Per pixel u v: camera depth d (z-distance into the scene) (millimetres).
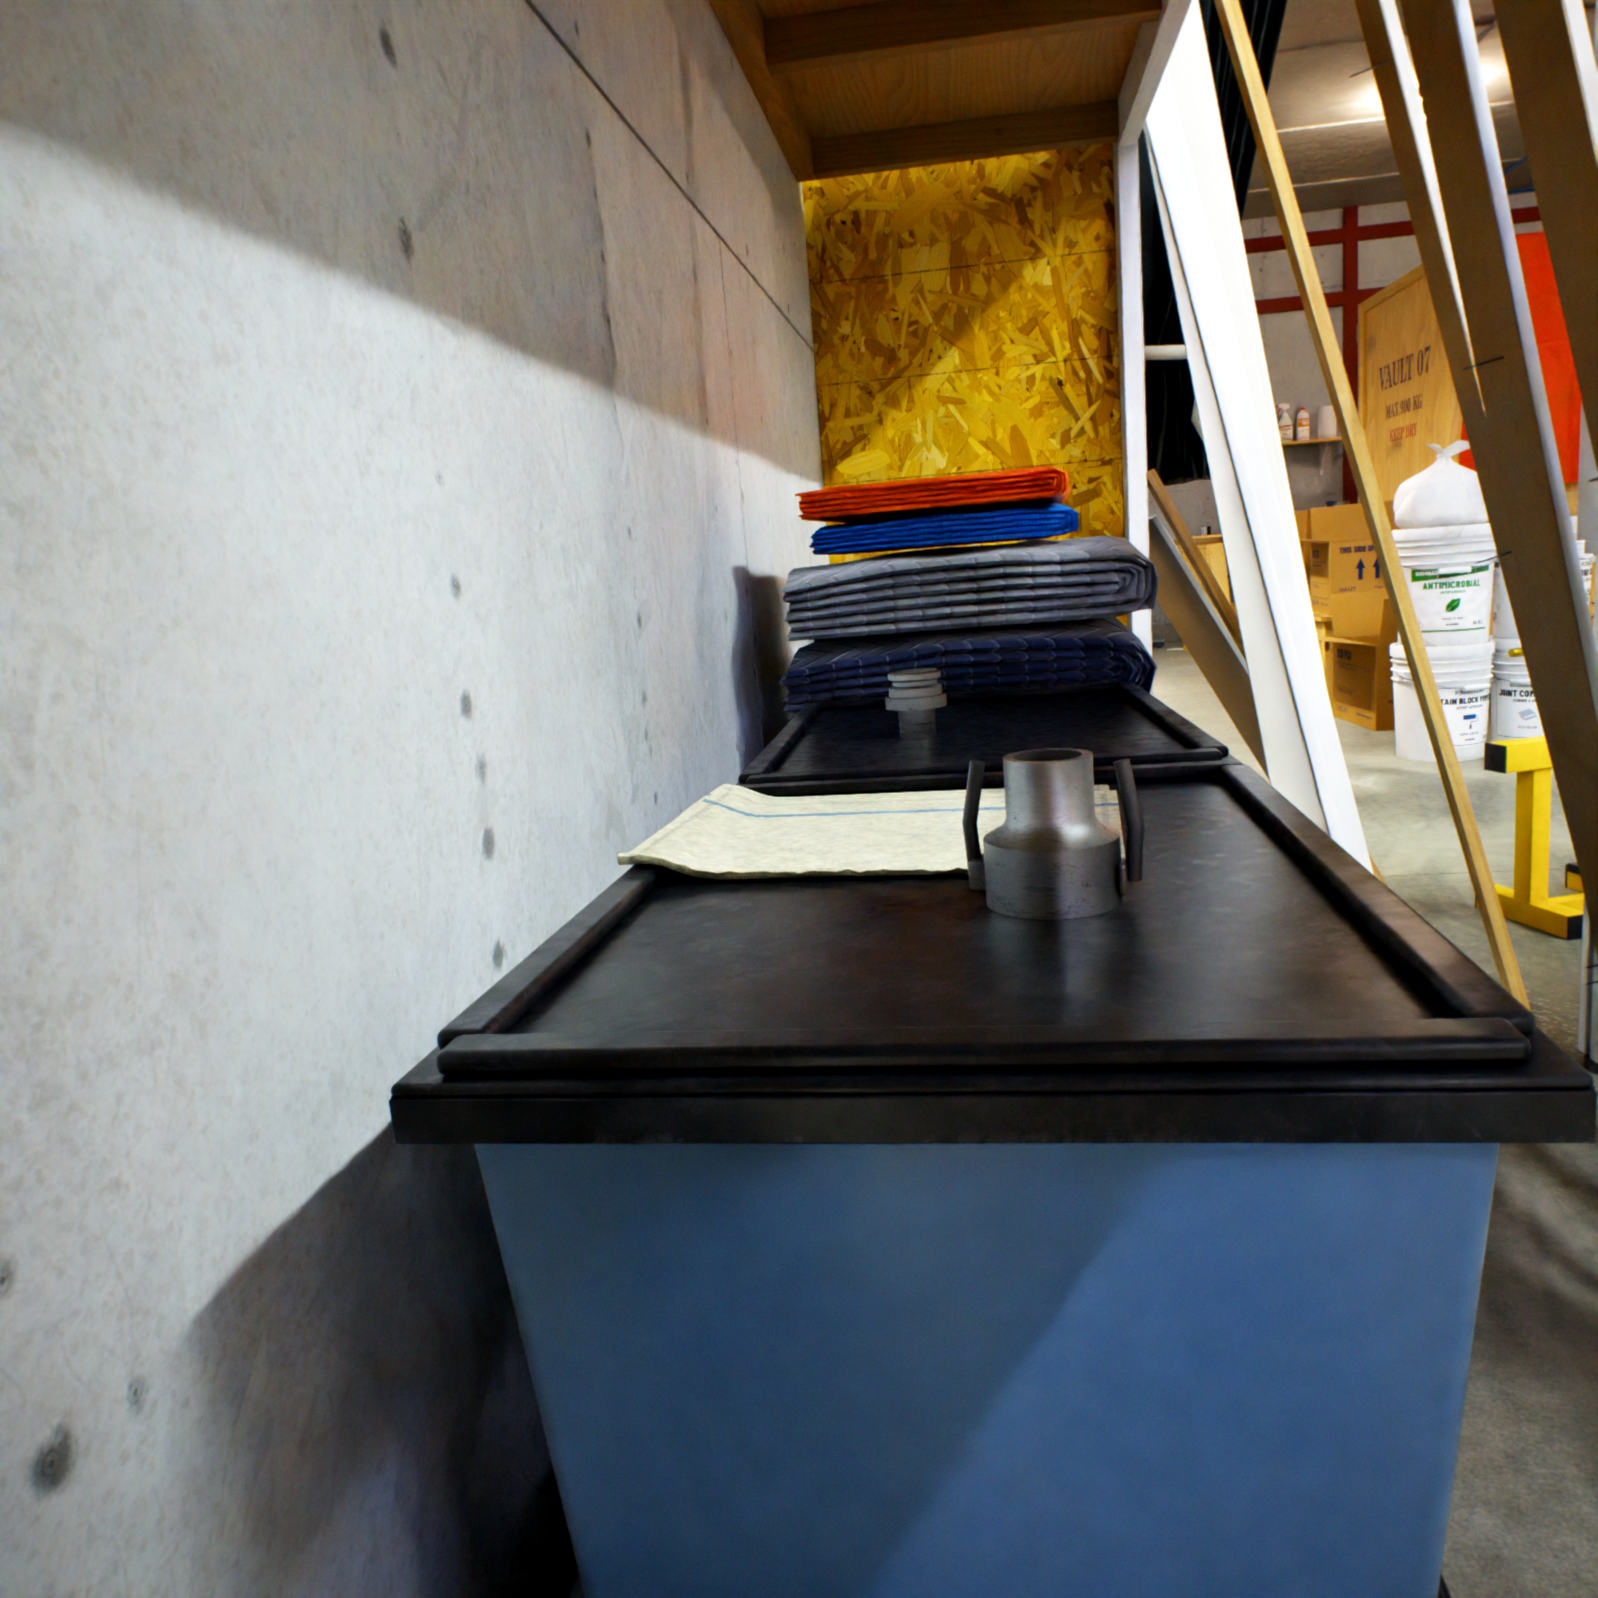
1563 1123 395
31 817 415
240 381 548
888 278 2551
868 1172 456
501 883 809
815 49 1868
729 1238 473
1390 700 4647
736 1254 474
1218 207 2345
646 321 1252
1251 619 2436
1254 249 8790
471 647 781
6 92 421
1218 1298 448
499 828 810
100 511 456
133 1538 445
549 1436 512
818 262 2563
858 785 957
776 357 2094
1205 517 9222
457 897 741
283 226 589
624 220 1190
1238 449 2382
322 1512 566
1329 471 9046
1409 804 3438
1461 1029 410
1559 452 4775
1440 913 2475
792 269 2339
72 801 434
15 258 421
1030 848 597
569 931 610
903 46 1852
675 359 1368
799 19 1863
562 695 945
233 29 557
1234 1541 474
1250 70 1717
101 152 466
